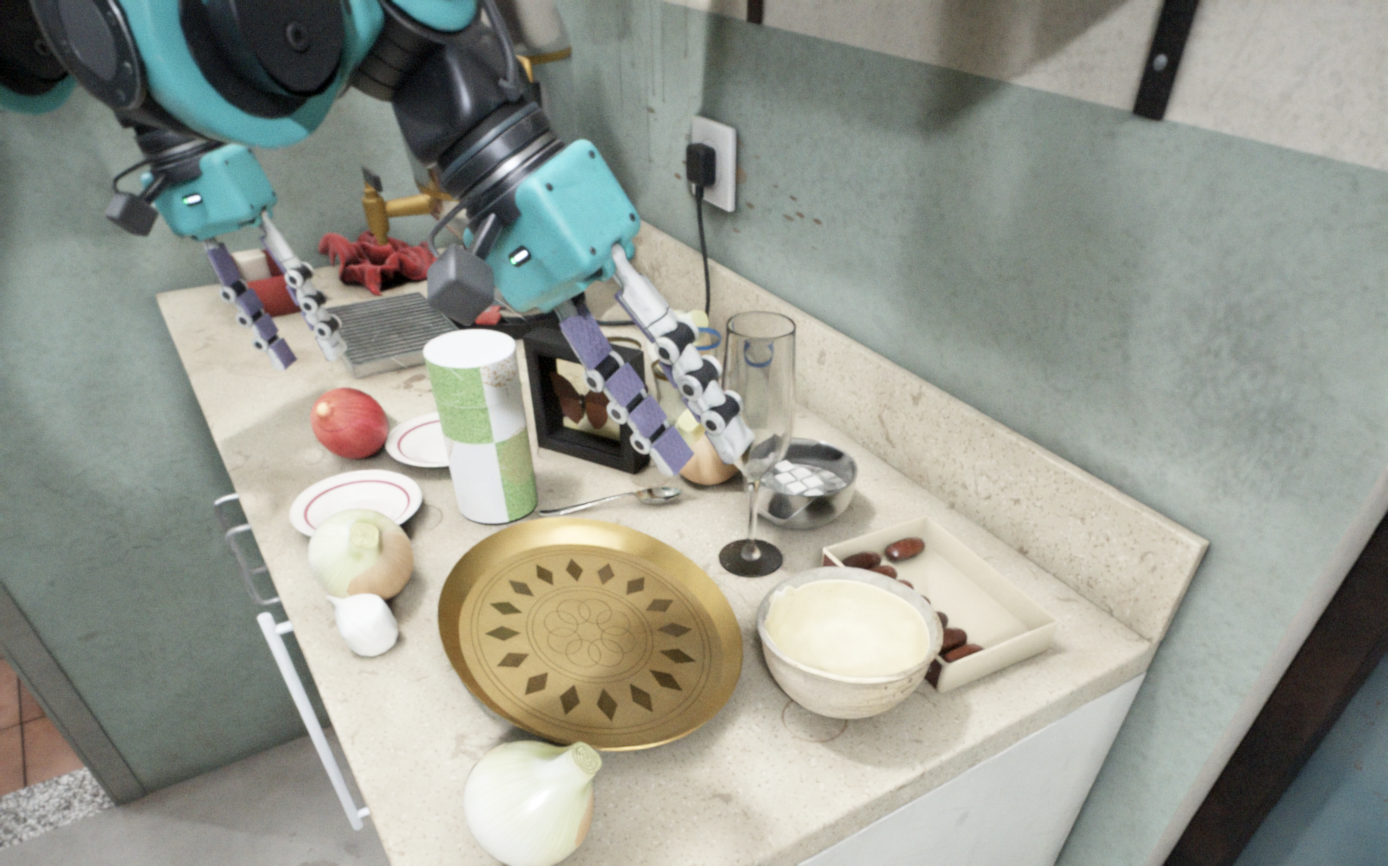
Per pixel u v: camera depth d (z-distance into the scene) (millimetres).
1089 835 875
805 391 994
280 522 810
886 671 645
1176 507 664
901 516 843
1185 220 583
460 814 568
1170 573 673
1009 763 687
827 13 785
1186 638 698
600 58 1141
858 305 888
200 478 1394
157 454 1340
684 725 626
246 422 949
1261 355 573
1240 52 522
